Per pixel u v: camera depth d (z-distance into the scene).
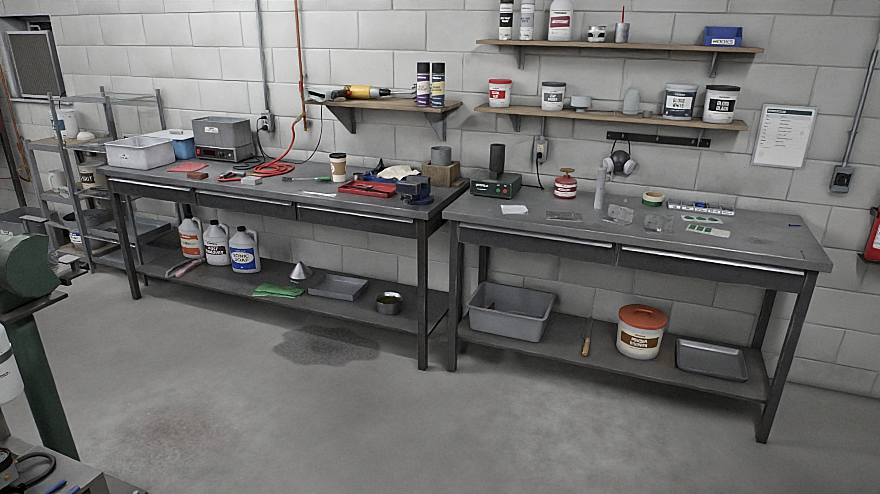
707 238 2.240
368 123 3.195
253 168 3.248
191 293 3.690
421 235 2.606
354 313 3.055
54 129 3.901
